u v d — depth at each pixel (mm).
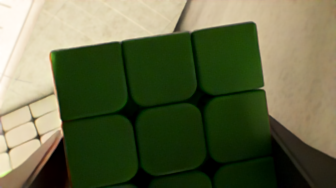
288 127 269
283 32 287
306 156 132
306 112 260
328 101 250
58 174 155
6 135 317
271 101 283
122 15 335
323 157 131
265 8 304
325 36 260
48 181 145
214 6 349
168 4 343
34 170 138
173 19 349
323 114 251
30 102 340
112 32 338
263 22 303
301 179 125
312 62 264
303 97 264
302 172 125
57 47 329
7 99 333
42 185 140
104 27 334
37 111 330
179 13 349
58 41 327
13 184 130
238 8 326
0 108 334
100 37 336
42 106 333
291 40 280
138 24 341
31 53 324
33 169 138
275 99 281
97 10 327
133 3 333
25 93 335
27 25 315
